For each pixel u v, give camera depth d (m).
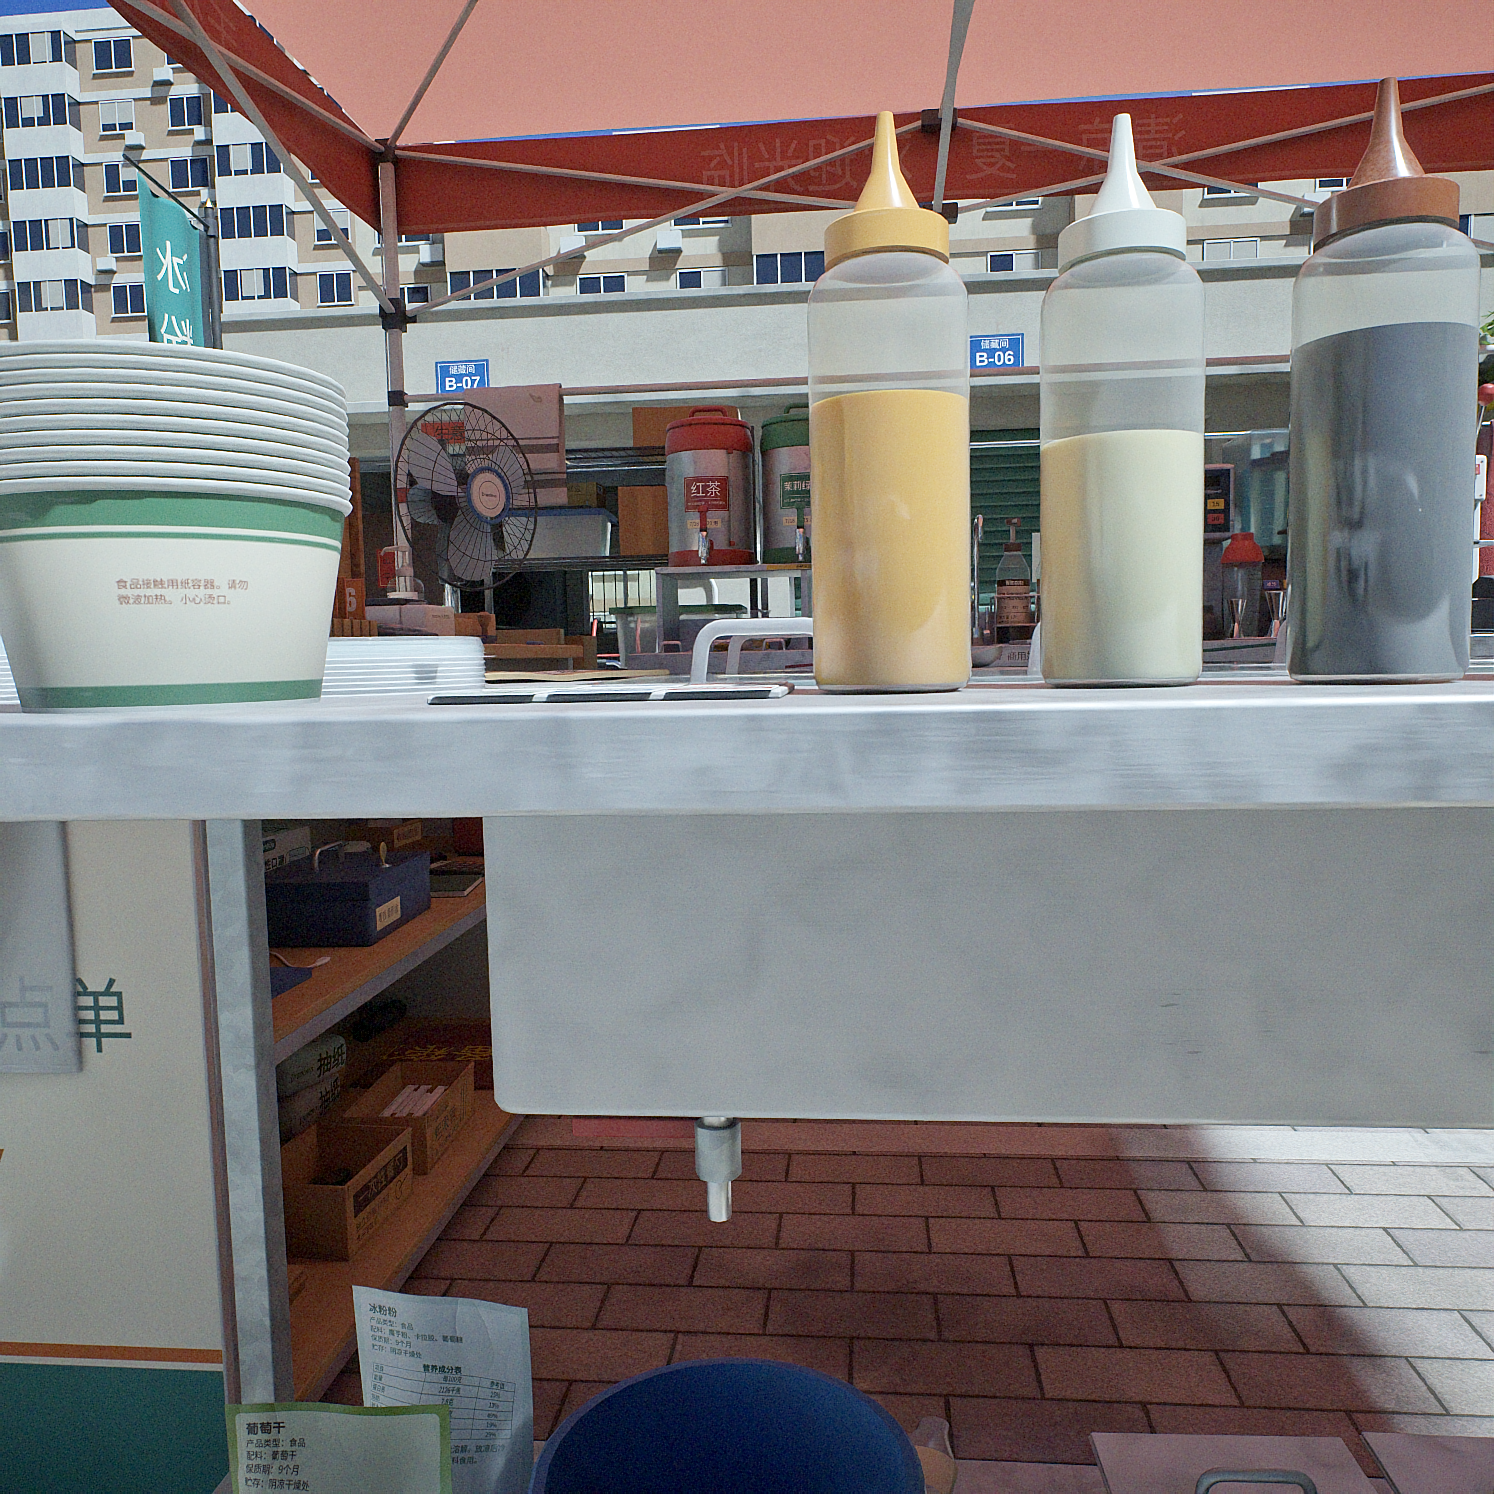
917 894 0.526
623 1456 0.767
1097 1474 0.957
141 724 0.370
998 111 3.073
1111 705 0.340
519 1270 1.731
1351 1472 0.803
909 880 0.526
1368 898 0.507
